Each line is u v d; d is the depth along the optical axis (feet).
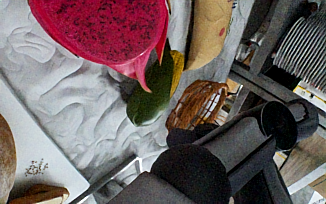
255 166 0.172
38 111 0.719
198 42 1.043
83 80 0.789
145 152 1.685
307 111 0.226
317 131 1.643
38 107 0.710
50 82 0.688
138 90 0.963
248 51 9.175
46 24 0.454
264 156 0.175
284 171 3.124
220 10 0.902
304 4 1.672
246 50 9.398
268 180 0.204
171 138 0.346
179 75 0.959
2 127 0.463
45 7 0.431
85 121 0.940
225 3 0.882
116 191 1.382
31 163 0.752
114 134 1.189
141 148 1.565
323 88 1.550
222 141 0.180
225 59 1.716
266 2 2.091
